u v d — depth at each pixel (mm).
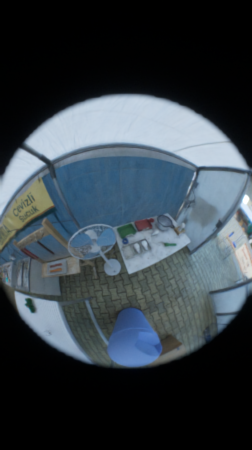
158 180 862
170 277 1236
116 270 1337
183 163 647
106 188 742
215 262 1233
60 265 730
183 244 862
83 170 518
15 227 286
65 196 614
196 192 993
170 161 622
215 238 1741
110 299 1021
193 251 1361
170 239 912
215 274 1027
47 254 1083
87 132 170
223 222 606
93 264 1320
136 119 117
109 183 717
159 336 451
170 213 1583
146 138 320
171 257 1495
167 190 1049
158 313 821
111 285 1182
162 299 990
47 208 504
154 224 1062
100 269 1355
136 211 1180
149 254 801
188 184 1038
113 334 275
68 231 966
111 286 1171
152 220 1109
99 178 626
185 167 729
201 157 378
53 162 268
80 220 938
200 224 1140
